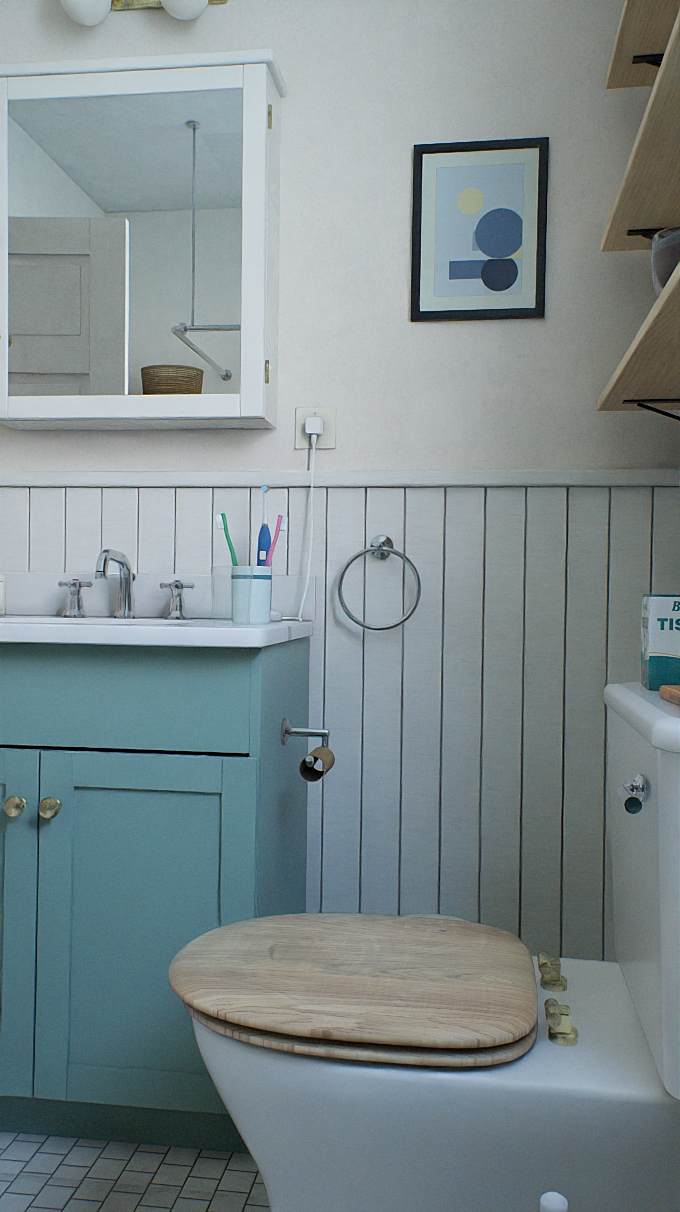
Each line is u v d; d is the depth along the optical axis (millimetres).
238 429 2006
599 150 1898
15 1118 1648
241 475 1977
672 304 1185
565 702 1906
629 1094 1009
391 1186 1082
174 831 1550
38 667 1593
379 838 1961
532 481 1894
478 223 1922
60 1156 1583
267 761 1594
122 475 2013
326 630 1972
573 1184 1044
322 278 1977
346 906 1972
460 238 1927
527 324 1920
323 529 1970
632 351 1423
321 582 1972
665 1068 995
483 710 1929
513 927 1925
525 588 1916
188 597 1979
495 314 1913
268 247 1891
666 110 1328
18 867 1580
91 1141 1624
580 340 1906
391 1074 1042
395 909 1958
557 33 1907
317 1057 1070
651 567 1887
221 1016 1094
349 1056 1047
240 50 1857
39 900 1575
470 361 1937
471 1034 1040
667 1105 1005
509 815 1924
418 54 1945
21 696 1597
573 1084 1023
